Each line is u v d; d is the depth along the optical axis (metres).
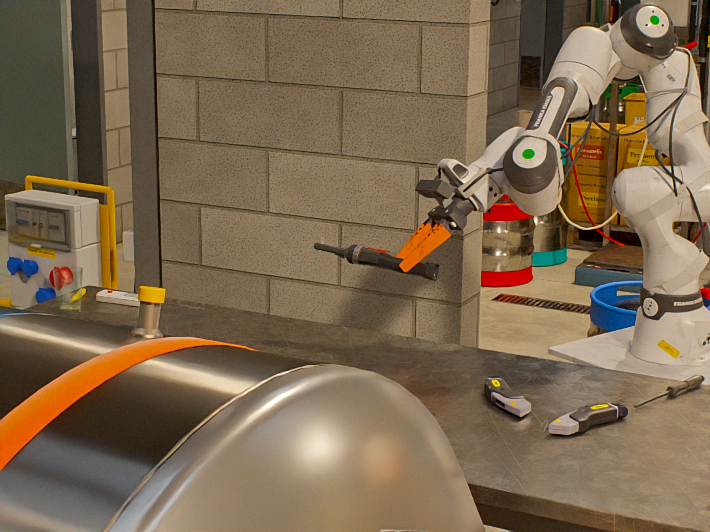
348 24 3.931
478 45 3.836
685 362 2.729
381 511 1.336
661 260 2.701
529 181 2.542
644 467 2.067
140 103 4.363
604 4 9.559
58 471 1.205
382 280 4.068
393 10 3.856
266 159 4.159
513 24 11.899
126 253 4.531
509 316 5.944
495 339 5.626
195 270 4.374
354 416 1.387
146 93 4.344
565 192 6.741
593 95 2.682
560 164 2.591
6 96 7.176
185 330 2.712
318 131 4.054
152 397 1.302
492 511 2.040
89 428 1.257
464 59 3.791
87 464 1.208
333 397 1.374
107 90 6.910
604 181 7.005
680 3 9.268
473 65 3.821
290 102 4.076
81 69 6.869
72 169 7.021
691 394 2.380
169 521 1.144
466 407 2.308
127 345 1.444
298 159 4.107
